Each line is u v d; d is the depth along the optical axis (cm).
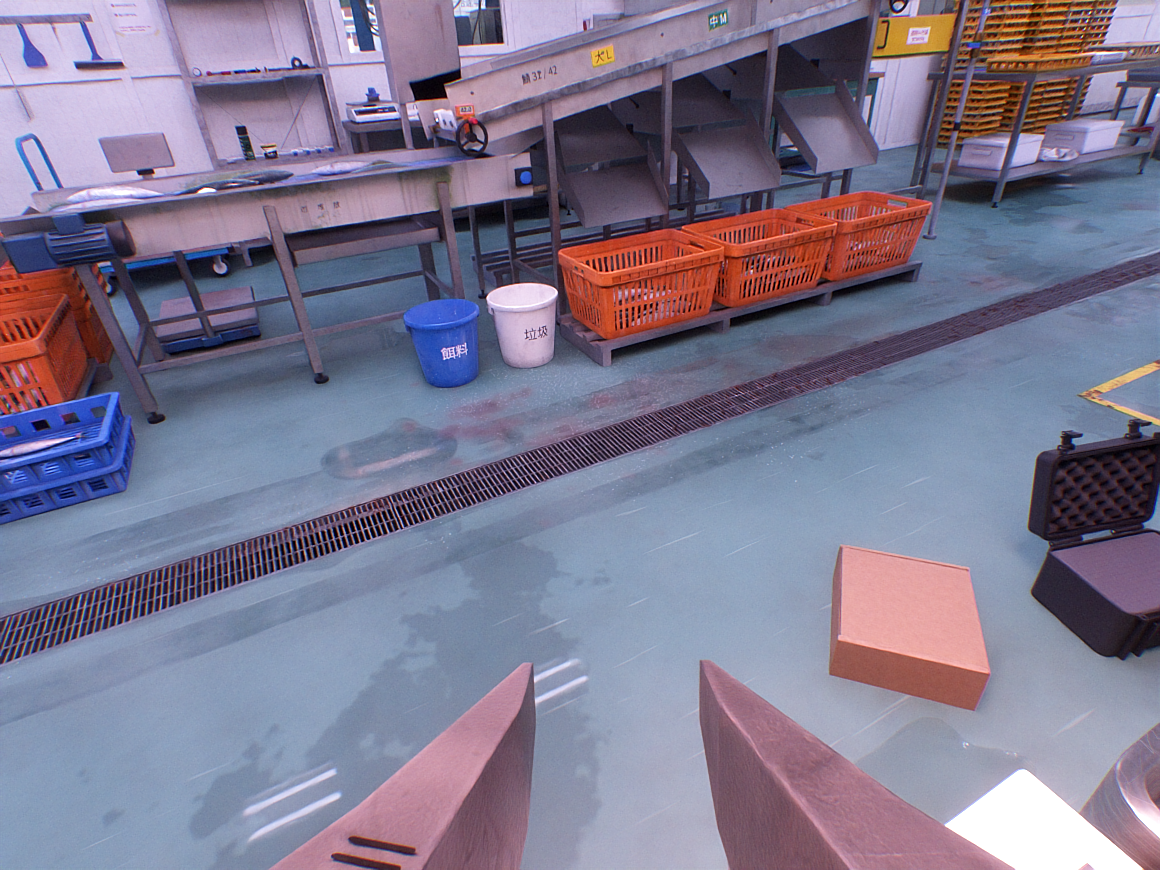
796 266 291.8
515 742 7.7
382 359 284.4
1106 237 381.0
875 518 173.8
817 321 294.5
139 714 133.2
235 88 416.9
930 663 121.3
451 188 258.9
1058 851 28.5
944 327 282.1
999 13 600.9
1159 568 135.1
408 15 269.2
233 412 248.3
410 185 251.2
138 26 381.9
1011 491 180.5
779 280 295.9
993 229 408.8
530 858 105.3
